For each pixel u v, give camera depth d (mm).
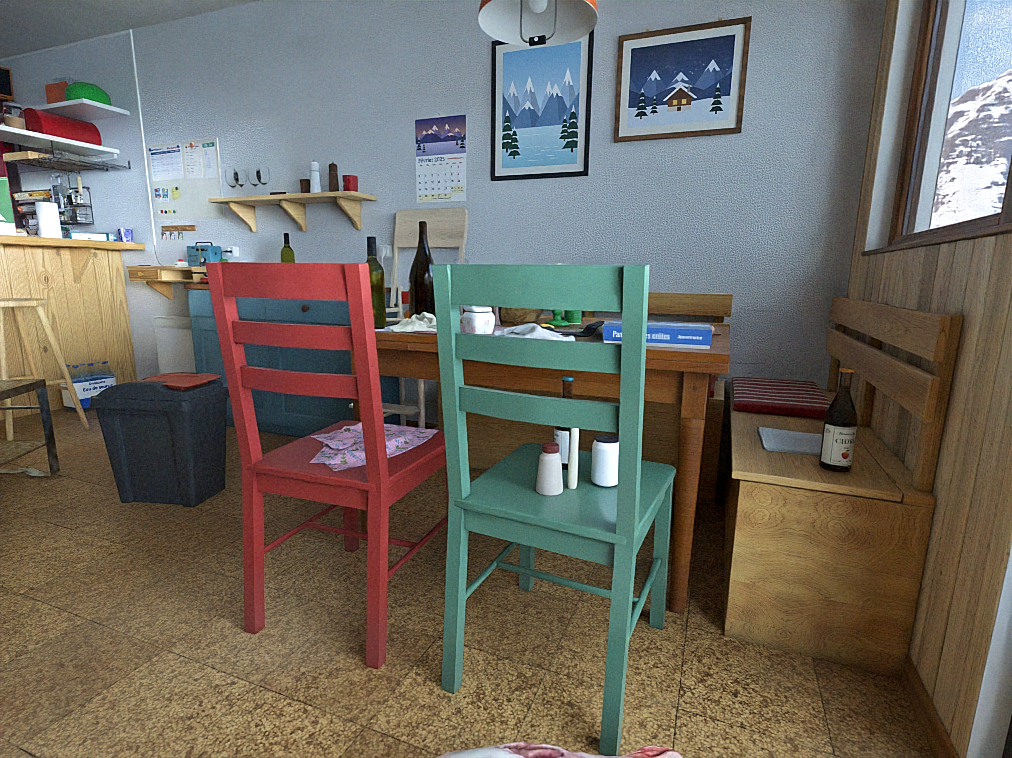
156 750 1044
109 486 2305
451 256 2869
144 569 1672
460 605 1177
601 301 888
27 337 3034
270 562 1723
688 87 2299
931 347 1138
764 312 2353
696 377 1352
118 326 3852
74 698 1166
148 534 1893
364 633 1390
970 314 1090
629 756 906
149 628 1397
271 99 3120
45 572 1647
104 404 2024
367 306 1107
